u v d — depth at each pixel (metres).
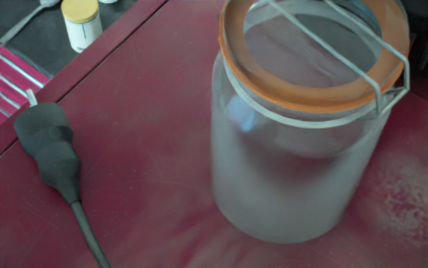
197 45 0.572
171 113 0.539
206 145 0.525
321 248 0.485
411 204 0.504
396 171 0.517
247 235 0.489
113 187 0.506
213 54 0.568
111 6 2.072
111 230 0.489
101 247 0.483
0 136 0.527
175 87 0.551
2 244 0.482
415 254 0.485
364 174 0.515
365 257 0.483
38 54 1.979
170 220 0.494
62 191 0.480
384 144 0.528
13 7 2.063
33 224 0.490
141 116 0.537
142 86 0.551
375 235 0.491
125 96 0.546
